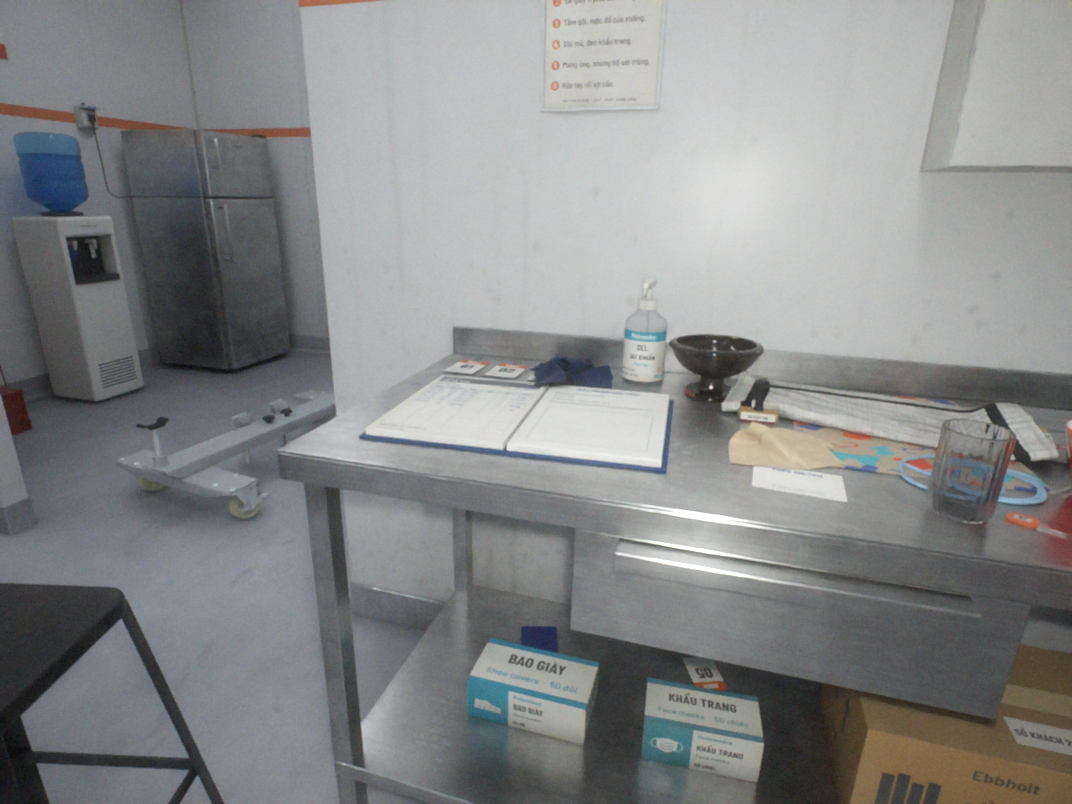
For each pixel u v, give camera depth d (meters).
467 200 1.275
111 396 3.439
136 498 2.346
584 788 1.001
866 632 0.673
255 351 4.083
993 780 0.844
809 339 1.161
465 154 1.247
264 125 4.143
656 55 1.090
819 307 1.139
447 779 1.013
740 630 0.717
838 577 0.657
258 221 3.983
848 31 1.004
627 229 1.198
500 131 1.214
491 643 1.207
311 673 1.503
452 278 1.336
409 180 1.298
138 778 1.227
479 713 1.129
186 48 4.136
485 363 1.270
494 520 1.492
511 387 1.073
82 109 3.483
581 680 1.118
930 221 1.049
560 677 1.124
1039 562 0.600
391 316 1.408
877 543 0.637
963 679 0.657
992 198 1.014
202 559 1.963
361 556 1.651
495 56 1.175
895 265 1.083
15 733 1.050
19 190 3.261
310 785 1.219
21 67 3.208
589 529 0.729
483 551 1.529
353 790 1.053
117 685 1.457
